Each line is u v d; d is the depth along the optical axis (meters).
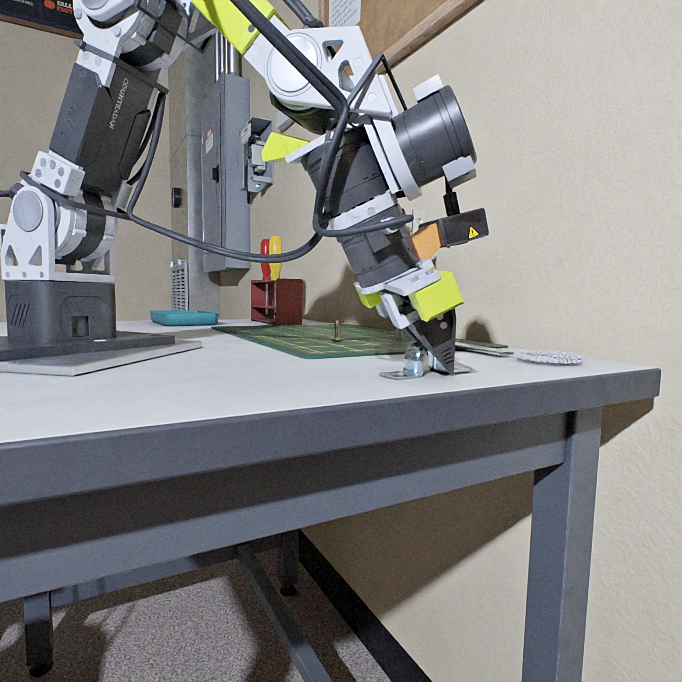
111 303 0.470
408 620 0.897
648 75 0.482
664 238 0.474
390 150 0.313
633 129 0.497
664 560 0.484
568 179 0.566
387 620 0.964
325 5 1.087
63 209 0.418
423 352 0.377
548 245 0.594
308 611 1.159
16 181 2.161
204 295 2.108
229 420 0.247
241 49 0.341
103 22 0.386
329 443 0.278
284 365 0.426
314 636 1.075
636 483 0.507
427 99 0.318
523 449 0.429
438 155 0.315
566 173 0.569
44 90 2.178
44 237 0.414
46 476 0.208
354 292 1.040
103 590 1.001
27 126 2.160
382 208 0.338
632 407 0.508
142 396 0.291
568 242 0.569
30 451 0.205
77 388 0.312
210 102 1.776
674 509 0.474
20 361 0.369
